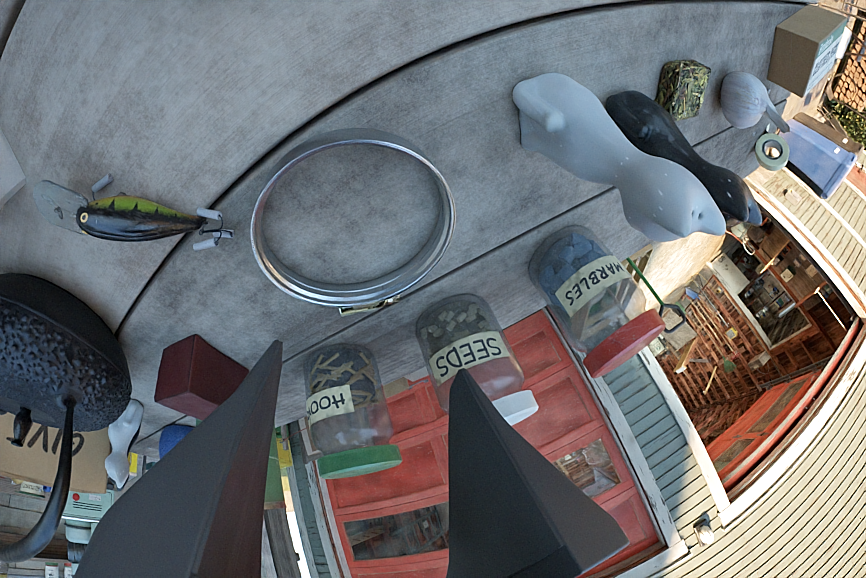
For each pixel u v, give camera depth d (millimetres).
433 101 115
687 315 4561
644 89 128
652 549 966
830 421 579
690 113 130
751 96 100
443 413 2143
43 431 104
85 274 93
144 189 87
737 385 3460
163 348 169
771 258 2098
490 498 67
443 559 1490
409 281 185
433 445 2022
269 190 107
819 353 1485
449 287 233
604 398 1601
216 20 54
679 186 63
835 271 911
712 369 4226
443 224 161
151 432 289
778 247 1926
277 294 176
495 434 73
